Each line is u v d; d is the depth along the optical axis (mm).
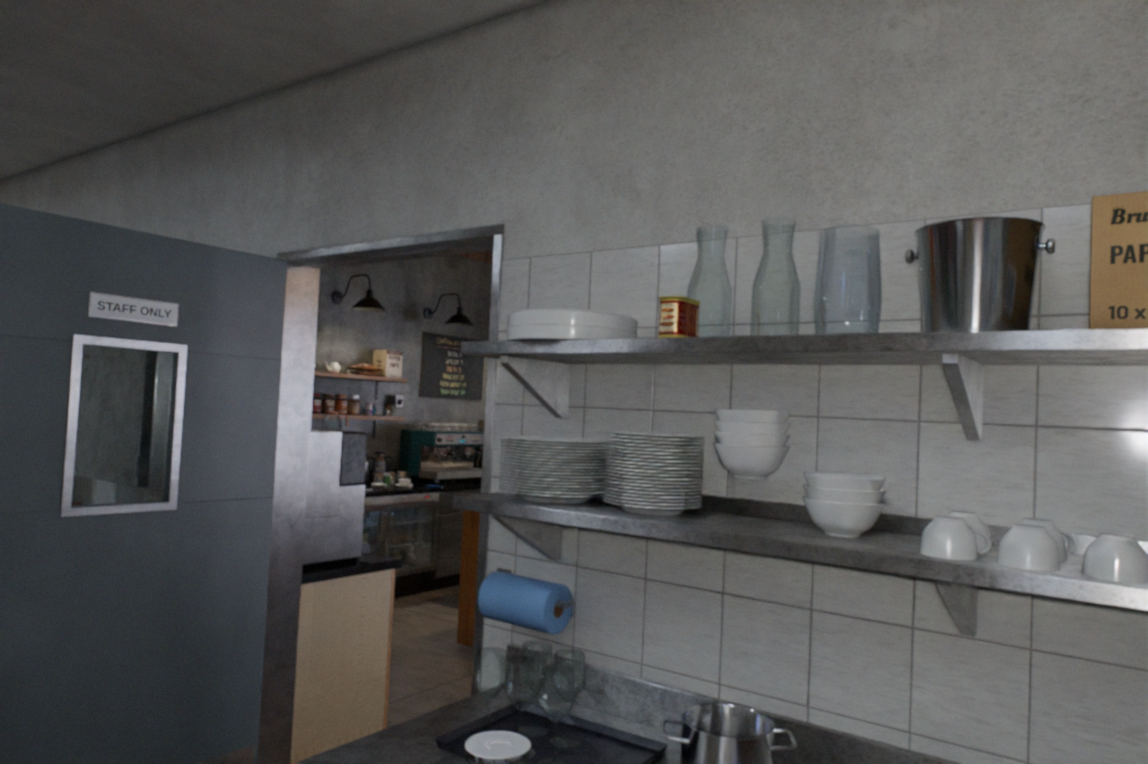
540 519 1714
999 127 1514
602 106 2052
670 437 1641
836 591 1640
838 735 1601
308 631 3197
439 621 5934
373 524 6462
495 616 2004
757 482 1752
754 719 1610
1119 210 1163
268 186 2893
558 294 2099
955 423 1528
